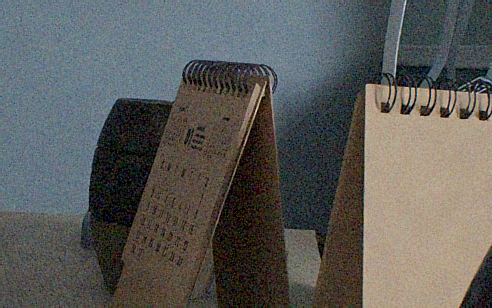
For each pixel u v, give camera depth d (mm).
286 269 554
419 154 477
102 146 696
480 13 1283
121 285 640
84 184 1223
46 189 1217
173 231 581
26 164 1210
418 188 475
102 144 697
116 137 687
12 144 1206
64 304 657
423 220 475
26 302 654
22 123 1205
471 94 486
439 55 633
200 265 543
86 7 1206
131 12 1214
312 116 1260
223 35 1234
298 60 1252
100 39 1211
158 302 579
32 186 1214
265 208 570
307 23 1249
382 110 473
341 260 500
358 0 1257
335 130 1267
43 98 1207
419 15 1271
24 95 1203
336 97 1263
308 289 771
